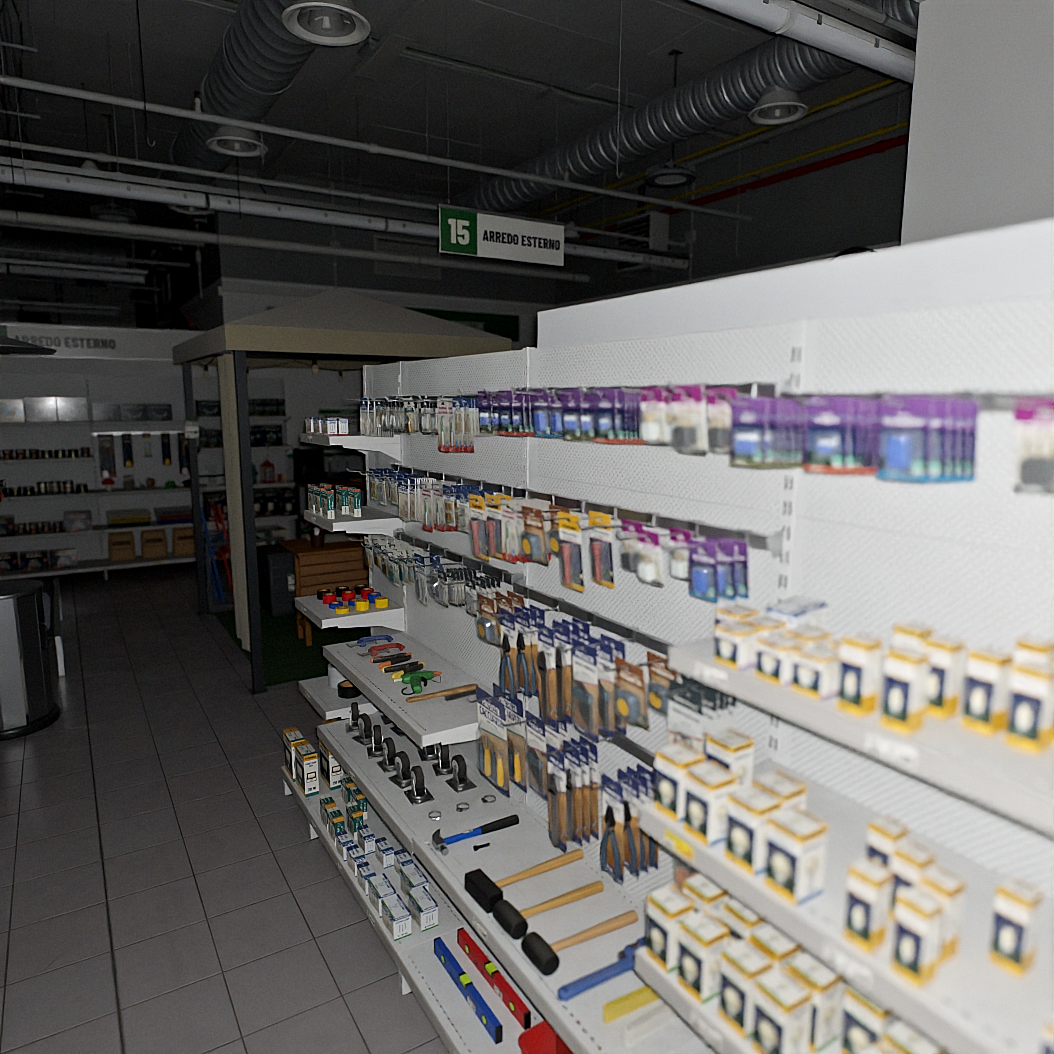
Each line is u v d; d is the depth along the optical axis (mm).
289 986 2406
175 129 7227
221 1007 2321
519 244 4849
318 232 8954
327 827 2999
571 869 2163
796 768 1546
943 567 1252
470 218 4647
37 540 7816
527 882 2103
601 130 6125
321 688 3433
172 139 7502
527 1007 2074
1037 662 984
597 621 2012
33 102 6307
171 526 8098
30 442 7667
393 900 2469
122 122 7048
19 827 3292
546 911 1984
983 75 3022
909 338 1305
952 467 1097
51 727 4296
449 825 2420
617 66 5830
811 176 7088
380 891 2515
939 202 3210
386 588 3468
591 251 7635
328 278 9090
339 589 3464
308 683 3493
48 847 3146
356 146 5524
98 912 2749
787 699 1167
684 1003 1343
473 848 2251
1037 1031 905
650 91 6298
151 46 5525
